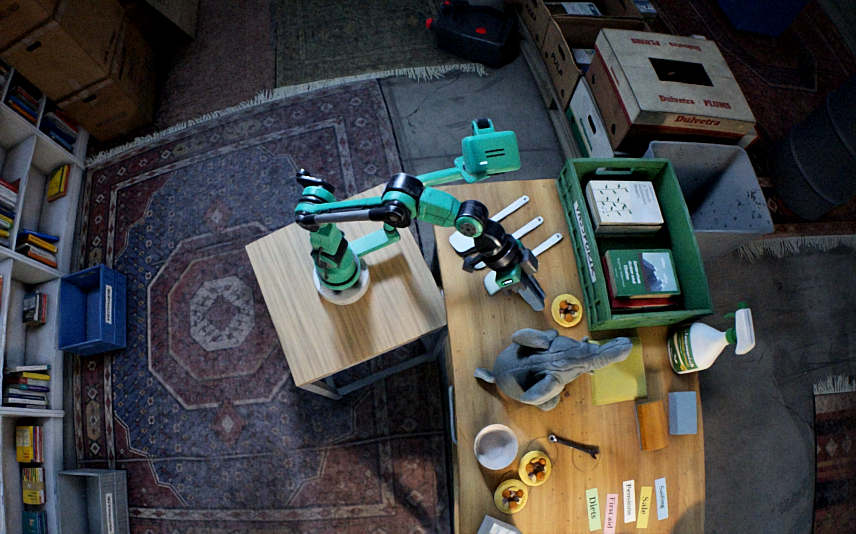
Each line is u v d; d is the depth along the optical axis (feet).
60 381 7.175
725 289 4.161
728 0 3.779
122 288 6.897
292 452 5.845
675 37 2.807
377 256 3.500
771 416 3.736
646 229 2.493
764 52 3.783
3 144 6.457
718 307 4.190
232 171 6.689
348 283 3.215
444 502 5.165
